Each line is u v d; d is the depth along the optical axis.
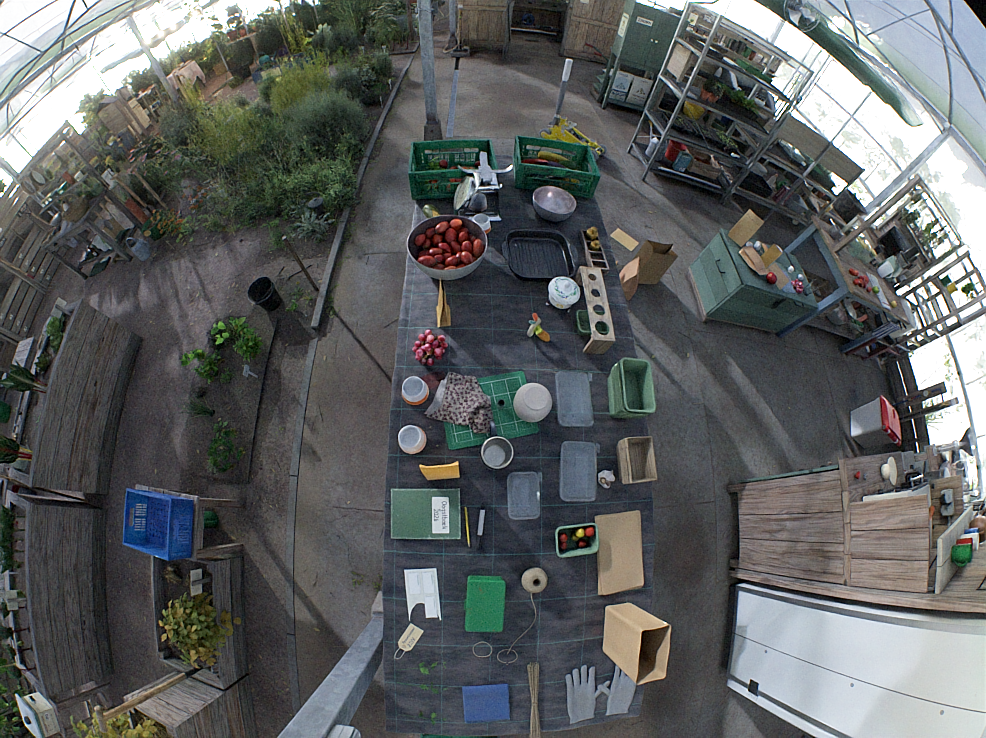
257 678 1.394
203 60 3.548
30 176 0.964
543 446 1.014
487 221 1.227
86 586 1.269
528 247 1.223
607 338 1.003
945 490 0.510
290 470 1.753
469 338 1.113
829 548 0.879
